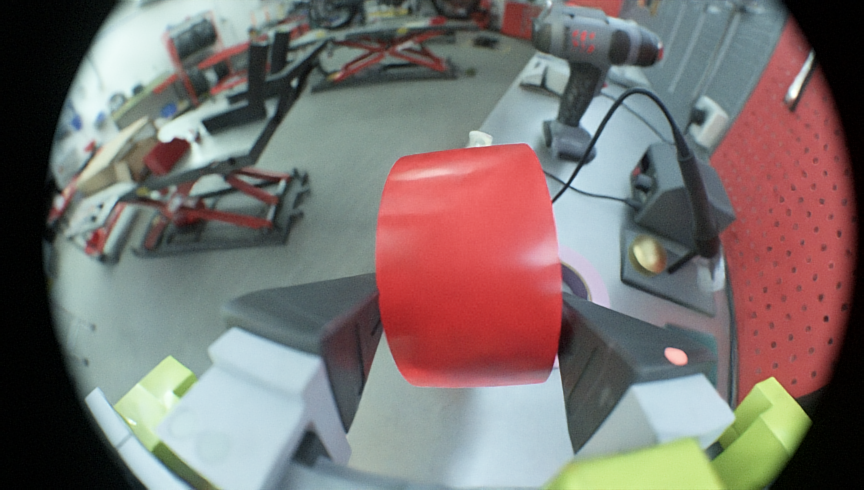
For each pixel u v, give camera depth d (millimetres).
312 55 971
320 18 2103
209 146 805
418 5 3213
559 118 333
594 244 271
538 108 456
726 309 215
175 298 1083
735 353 179
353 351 55
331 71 2956
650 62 218
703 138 340
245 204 1557
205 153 775
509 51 3783
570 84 287
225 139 826
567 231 281
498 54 3599
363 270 1306
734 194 262
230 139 821
